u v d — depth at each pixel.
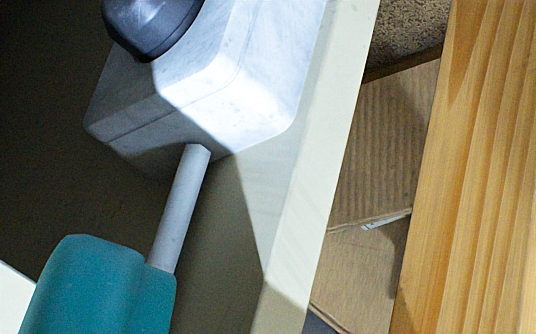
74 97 0.630
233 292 0.423
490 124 0.544
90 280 0.097
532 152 0.513
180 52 0.462
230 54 0.444
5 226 0.600
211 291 0.433
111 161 0.554
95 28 0.665
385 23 0.888
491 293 0.483
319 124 0.457
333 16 0.483
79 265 0.098
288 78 0.464
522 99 0.537
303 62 0.473
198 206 0.474
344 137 0.465
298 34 0.475
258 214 0.440
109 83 0.494
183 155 0.472
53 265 0.100
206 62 0.441
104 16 0.474
